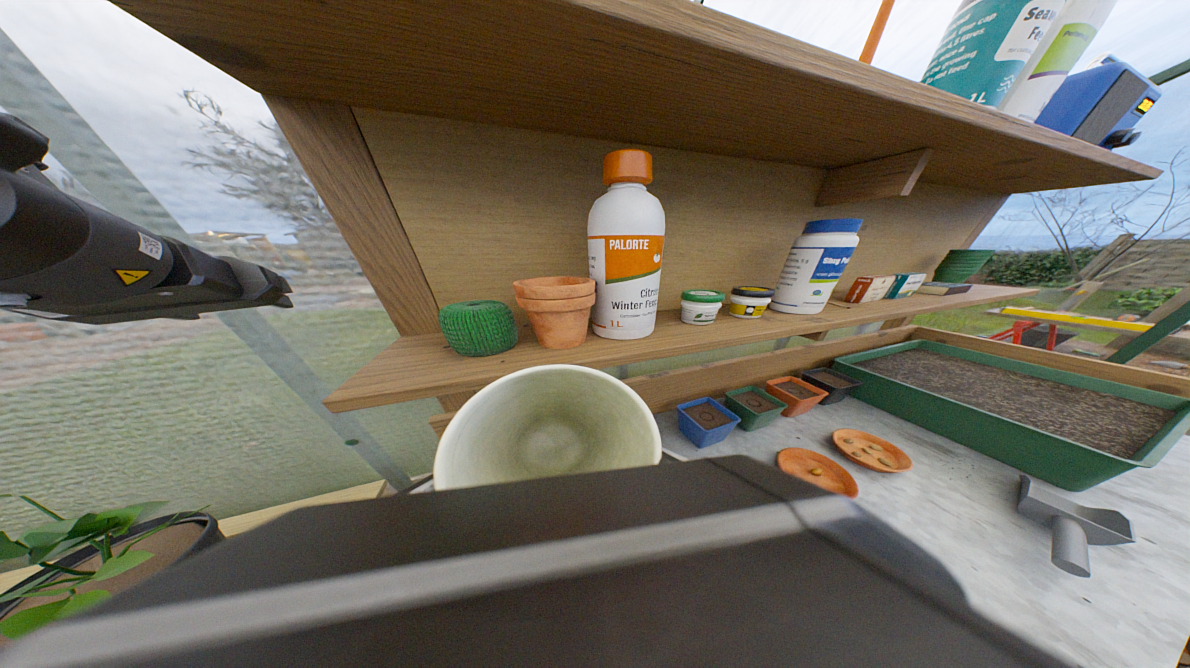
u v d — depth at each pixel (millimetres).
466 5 129
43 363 2491
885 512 384
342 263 8851
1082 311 4085
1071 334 2494
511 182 289
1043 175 464
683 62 171
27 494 1142
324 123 222
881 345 837
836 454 490
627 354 277
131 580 290
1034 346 2680
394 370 243
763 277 508
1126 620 272
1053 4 258
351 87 194
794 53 174
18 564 896
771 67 176
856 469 457
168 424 1598
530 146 277
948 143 312
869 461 468
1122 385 559
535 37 149
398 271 298
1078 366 613
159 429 1567
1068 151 348
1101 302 4183
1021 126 289
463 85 193
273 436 1500
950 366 707
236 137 18262
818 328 379
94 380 2130
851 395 672
